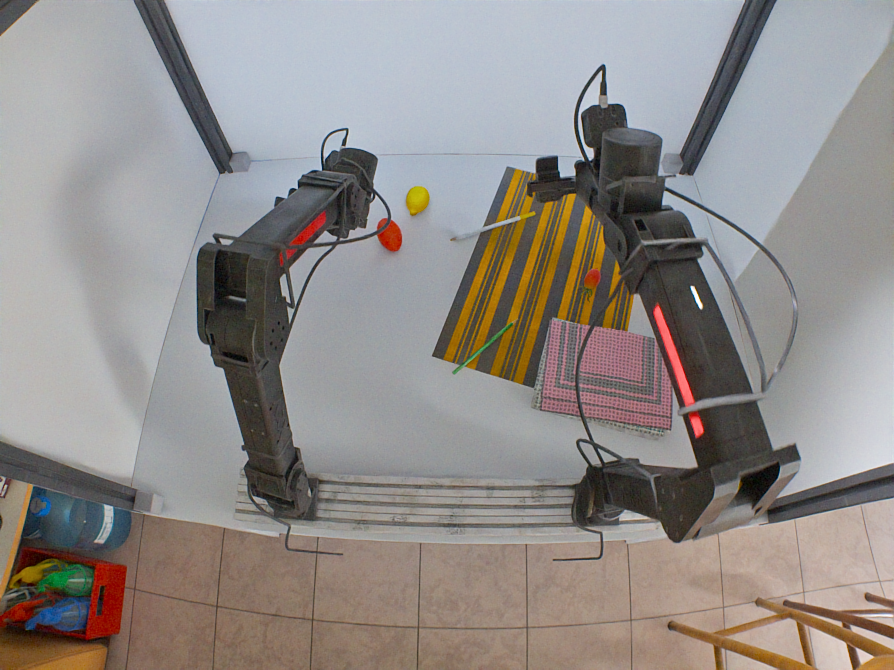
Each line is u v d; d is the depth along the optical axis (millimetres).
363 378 878
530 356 884
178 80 874
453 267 981
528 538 742
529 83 941
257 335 473
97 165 684
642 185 447
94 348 705
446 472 797
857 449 543
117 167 738
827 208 615
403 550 1430
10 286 519
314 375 883
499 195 1062
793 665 772
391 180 1097
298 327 929
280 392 571
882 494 455
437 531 725
